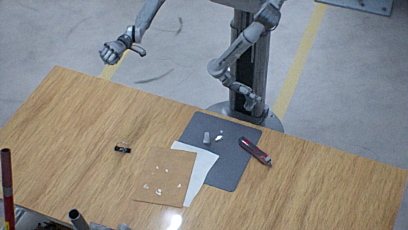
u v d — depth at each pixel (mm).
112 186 2798
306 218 2685
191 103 4129
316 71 4322
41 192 2778
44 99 3150
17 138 2983
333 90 4202
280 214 2698
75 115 3078
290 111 4079
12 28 4632
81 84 3219
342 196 2758
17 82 4263
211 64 2899
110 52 2702
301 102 4131
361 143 3901
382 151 3858
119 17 4711
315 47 4483
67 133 3003
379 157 3828
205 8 4777
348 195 2762
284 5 4797
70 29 4623
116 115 3077
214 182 2807
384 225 2660
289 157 2902
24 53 4453
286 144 2953
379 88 4213
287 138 2977
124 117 3069
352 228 2651
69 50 4472
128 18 4703
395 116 4047
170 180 2811
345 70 4328
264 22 2703
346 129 3976
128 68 4349
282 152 2922
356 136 3938
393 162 3802
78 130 3015
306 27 4627
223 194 2768
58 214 2702
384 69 4333
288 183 2805
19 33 4595
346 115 4054
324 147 2940
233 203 2736
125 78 4284
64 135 2994
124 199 2752
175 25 4648
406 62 4378
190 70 4334
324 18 4694
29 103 3132
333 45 4497
